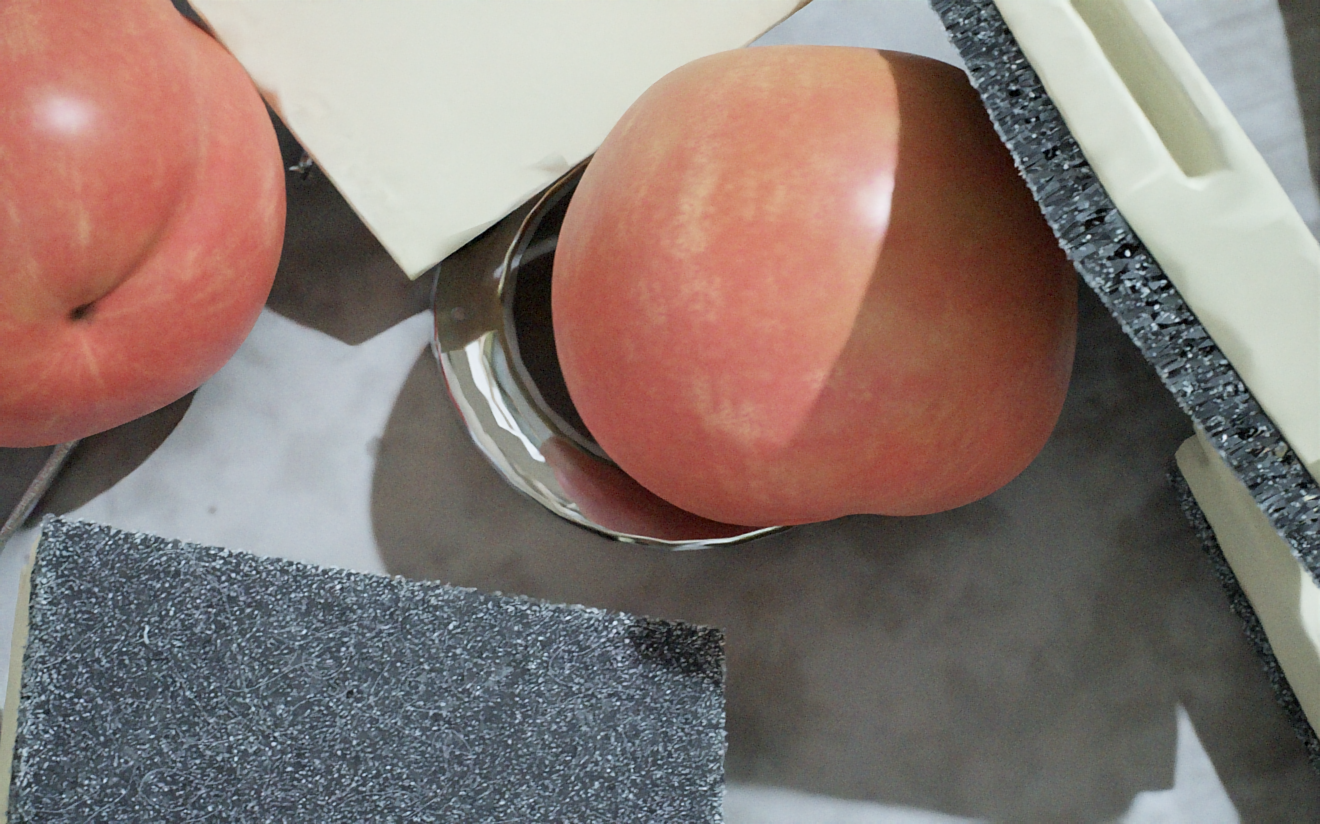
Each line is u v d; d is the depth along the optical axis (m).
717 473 0.370
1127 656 0.418
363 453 0.431
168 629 0.358
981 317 0.360
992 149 0.369
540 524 0.427
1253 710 0.414
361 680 0.367
